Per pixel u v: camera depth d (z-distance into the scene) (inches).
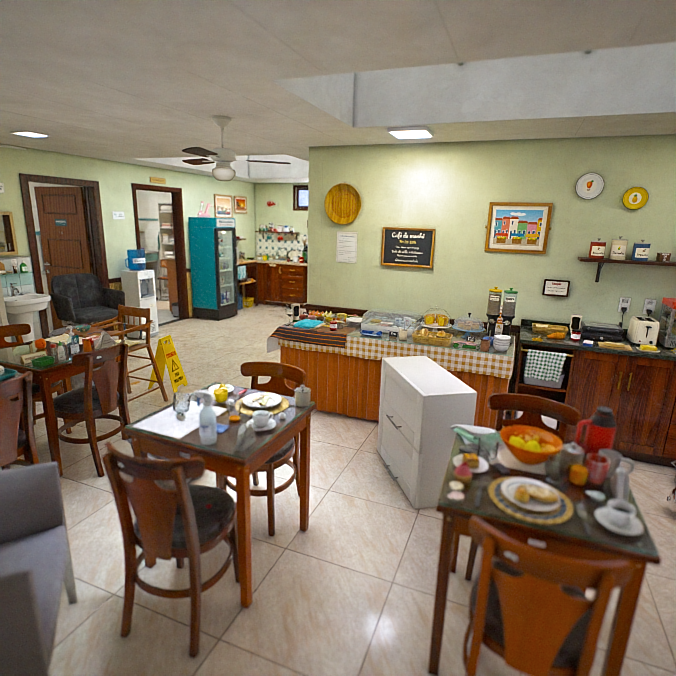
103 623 78.33
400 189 165.22
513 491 65.28
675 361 125.86
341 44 71.46
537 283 155.27
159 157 220.22
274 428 84.53
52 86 100.13
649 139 134.96
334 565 92.90
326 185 175.28
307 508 101.63
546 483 69.03
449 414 107.14
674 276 140.33
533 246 152.84
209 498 81.62
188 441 78.79
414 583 88.86
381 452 135.68
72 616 79.52
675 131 128.57
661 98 107.31
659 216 138.30
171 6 60.04
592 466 67.68
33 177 201.85
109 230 243.13
